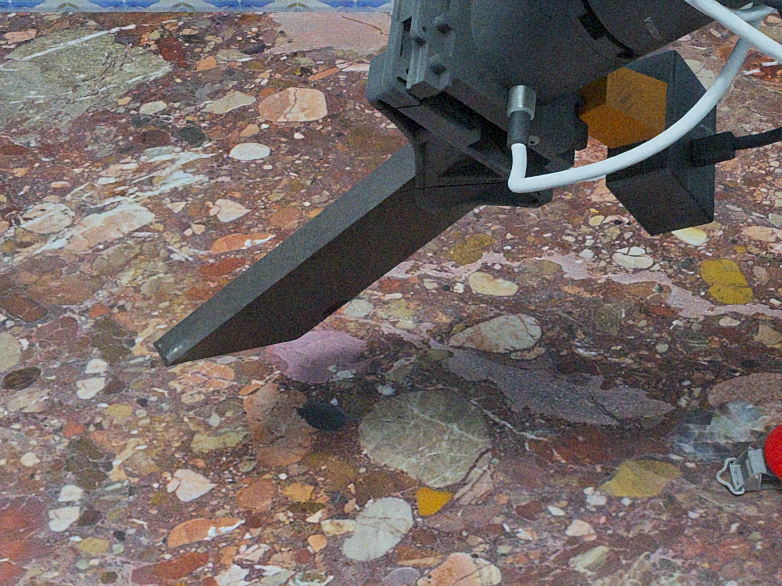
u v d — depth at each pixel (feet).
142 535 2.705
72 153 3.458
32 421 2.895
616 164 1.882
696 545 2.676
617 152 2.162
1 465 2.820
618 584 2.620
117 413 2.907
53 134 3.508
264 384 2.956
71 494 2.771
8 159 3.446
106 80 3.651
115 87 3.631
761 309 3.084
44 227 3.283
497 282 3.148
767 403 2.906
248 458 2.826
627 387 2.939
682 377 2.956
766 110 3.542
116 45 3.751
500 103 1.988
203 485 2.783
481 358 2.998
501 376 2.963
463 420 2.886
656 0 1.815
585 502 2.745
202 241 3.246
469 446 2.841
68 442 2.858
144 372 2.981
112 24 3.815
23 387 2.957
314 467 2.810
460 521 2.719
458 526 2.711
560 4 1.888
